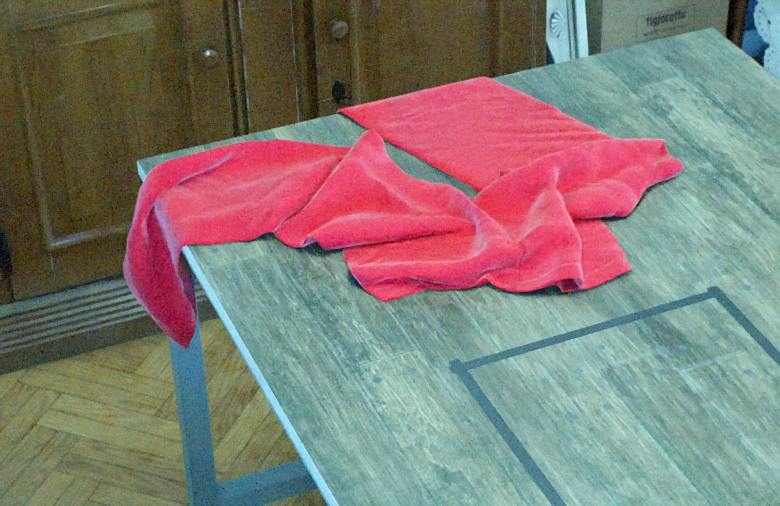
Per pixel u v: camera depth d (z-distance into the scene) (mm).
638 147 2179
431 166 2213
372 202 2128
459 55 3170
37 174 2959
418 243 2071
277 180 2144
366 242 2062
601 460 1766
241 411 3024
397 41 3104
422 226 2070
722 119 2287
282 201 2105
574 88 2360
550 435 1799
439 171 2204
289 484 2564
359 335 1940
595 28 3418
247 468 2907
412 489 1739
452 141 2251
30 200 2981
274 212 2093
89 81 2912
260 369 1896
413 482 1747
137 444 2962
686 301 1974
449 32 3136
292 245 2075
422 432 1807
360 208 2125
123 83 2938
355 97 3124
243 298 2000
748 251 2049
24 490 2878
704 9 3466
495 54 3197
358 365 1898
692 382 1861
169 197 2150
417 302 1986
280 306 1986
